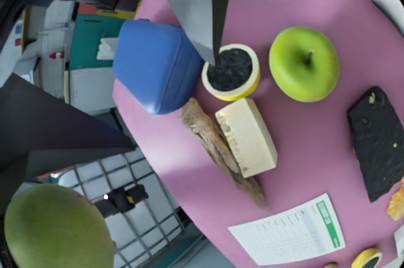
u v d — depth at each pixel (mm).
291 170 170
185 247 1521
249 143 147
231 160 200
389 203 57
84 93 1119
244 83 142
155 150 358
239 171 198
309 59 90
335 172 128
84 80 1022
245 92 144
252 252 239
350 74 94
